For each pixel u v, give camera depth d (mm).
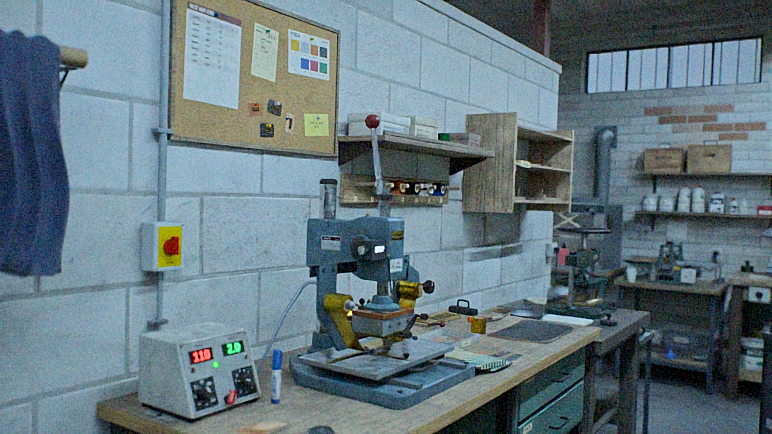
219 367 1488
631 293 5595
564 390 2577
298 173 2079
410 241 2668
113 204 1540
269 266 1988
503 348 2192
